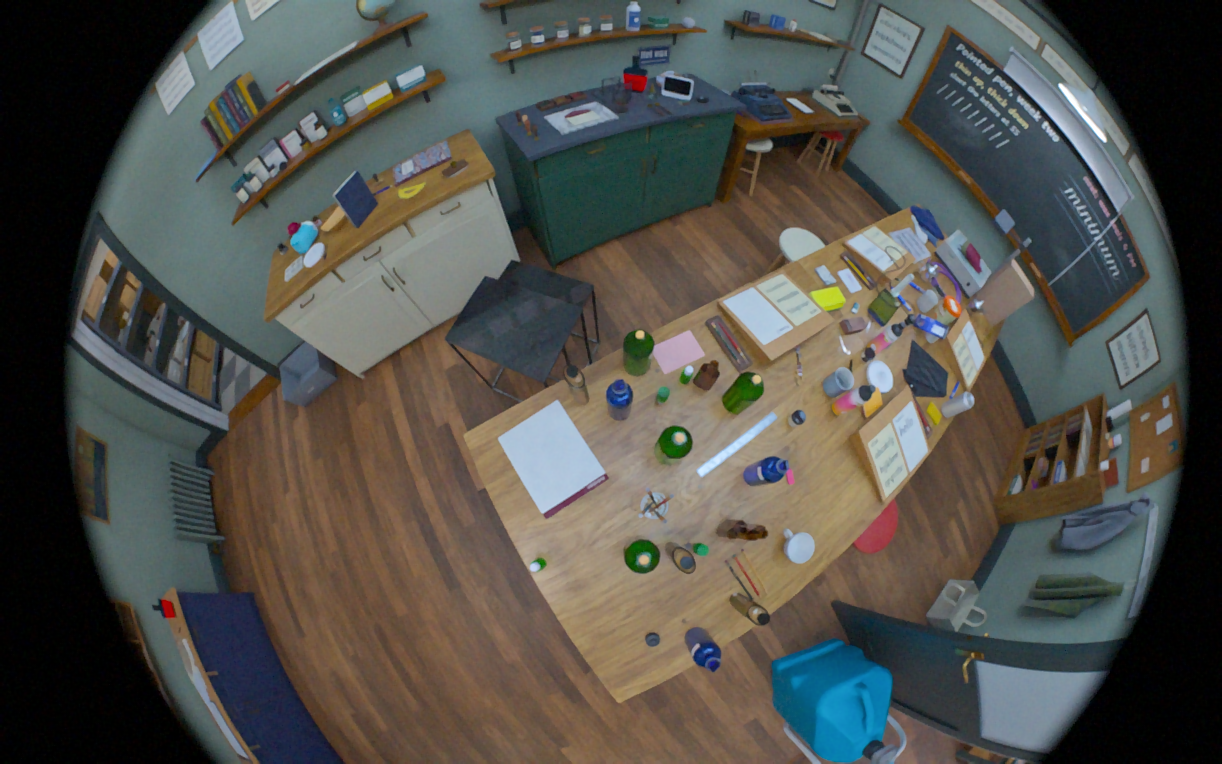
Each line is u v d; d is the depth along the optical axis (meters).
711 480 0.981
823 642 1.367
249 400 1.757
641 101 1.484
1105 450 0.614
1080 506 0.720
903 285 1.150
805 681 1.062
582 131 1.354
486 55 1.096
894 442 0.966
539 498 0.948
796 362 1.118
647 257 2.190
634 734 1.206
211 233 0.744
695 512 0.948
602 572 0.885
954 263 1.271
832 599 1.472
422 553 1.528
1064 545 0.679
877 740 0.617
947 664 0.607
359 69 0.779
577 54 1.317
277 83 0.521
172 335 1.274
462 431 1.773
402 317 1.671
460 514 1.618
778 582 0.871
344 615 1.327
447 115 1.284
